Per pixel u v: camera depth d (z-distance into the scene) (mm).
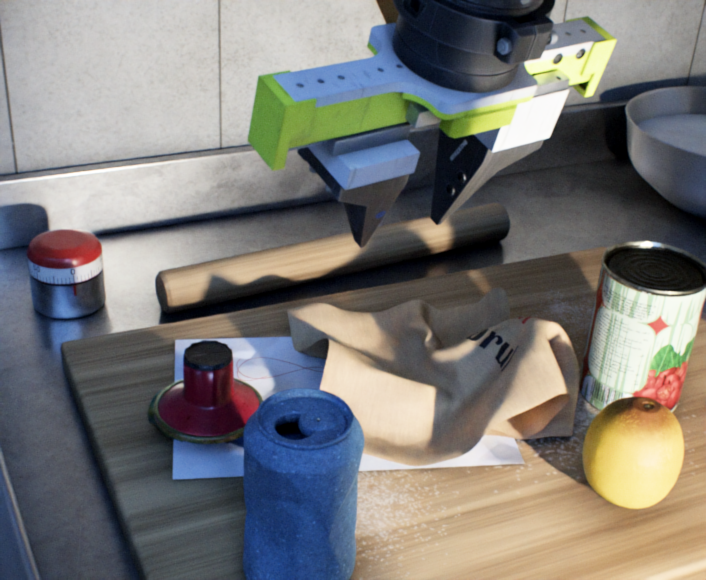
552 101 487
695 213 1127
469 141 499
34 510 687
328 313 841
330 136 433
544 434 737
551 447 734
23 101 947
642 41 1220
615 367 748
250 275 916
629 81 1241
